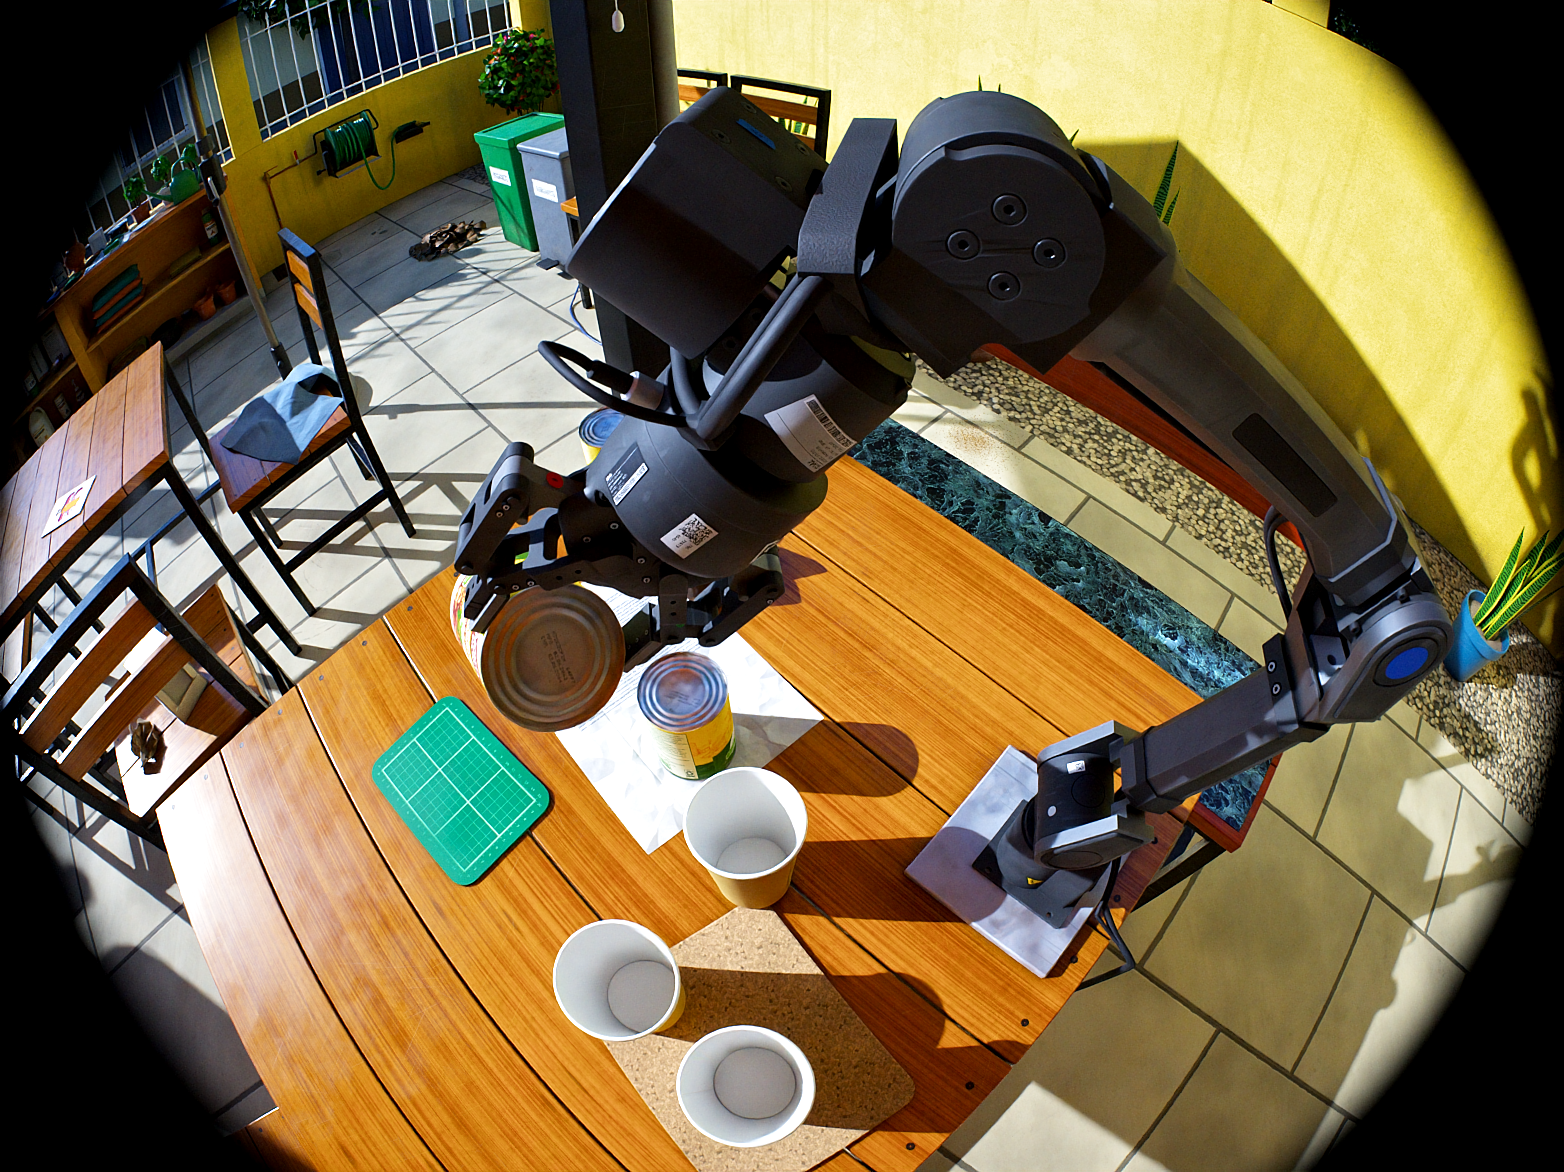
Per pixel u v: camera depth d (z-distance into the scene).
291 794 0.611
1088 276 0.161
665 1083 0.462
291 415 1.474
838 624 0.750
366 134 3.078
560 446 2.032
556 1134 0.427
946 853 0.582
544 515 0.298
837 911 0.563
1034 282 0.166
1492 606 1.246
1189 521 1.818
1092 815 0.445
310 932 0.518
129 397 1.196
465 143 3.848
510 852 0.592
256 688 0.995
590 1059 0.475
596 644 0.352
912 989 0.526
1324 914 1.089
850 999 0.513
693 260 0.188
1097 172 0.165
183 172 2.161
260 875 0.547
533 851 0.594
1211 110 1.643
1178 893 1.185
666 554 0.254
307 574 1.744
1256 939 1.090
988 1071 0.463
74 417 1.200
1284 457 0.197
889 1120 0.442
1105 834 0.415
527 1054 0.472
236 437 1.447
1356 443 1.911
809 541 0.822
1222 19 1.374
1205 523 1.813
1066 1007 1.068
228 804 0.593
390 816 0.607
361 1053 0.450
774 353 0.172
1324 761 1.326
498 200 2.839
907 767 0.648
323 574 1.743
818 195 0.172
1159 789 0.395
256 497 1.356
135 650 0.864
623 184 0.175
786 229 0.180
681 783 0.641
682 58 3.146
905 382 0.219
